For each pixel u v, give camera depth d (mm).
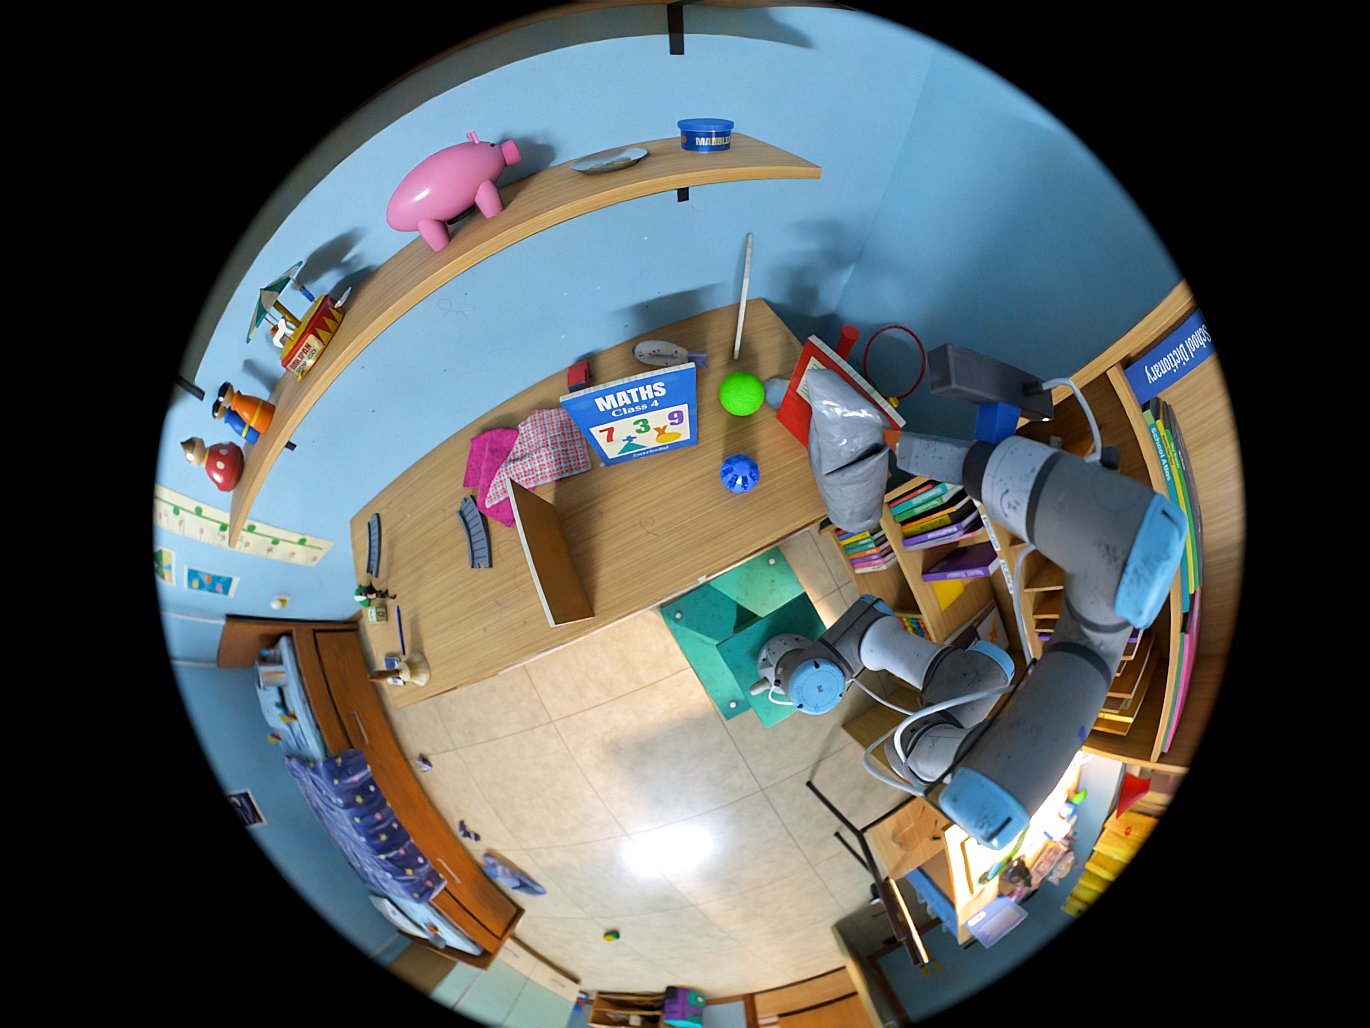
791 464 618
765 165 215
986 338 456
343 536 631
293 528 437
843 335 542
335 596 823
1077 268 156
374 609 521
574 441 625
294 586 572
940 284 480
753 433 630
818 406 343
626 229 406
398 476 625
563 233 361
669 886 895
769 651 613
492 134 136
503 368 569
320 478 427
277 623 557
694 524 597
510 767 1016
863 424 337
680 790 1014
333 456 420
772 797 1002
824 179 380
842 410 335
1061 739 71
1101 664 75
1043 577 377
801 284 707
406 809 743
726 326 684
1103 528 71
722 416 637
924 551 752
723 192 385
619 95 150
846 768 1019
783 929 793
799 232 525
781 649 592
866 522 516
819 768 1024
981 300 410
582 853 931
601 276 484
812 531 1201
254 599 397
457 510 605
